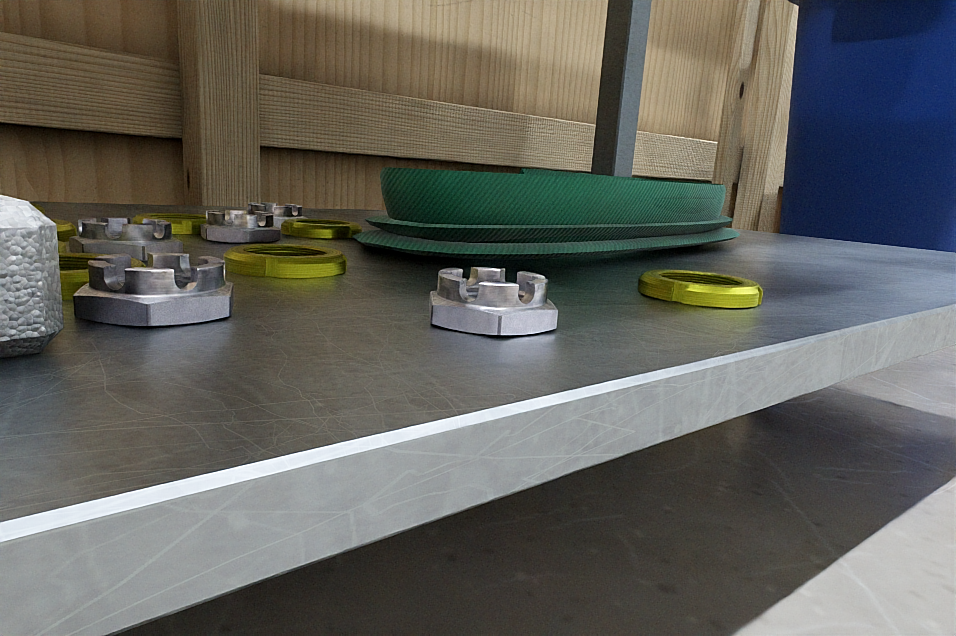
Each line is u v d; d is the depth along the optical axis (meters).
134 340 0.197
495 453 0.161
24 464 0.118
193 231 0.454
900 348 0.329
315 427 0.141
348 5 0.969
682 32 1.464
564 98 1.279
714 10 1.520
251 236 0.424
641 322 0.270
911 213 1.106
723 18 1.547
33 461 0.119
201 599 0.120
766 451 0.618
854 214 1.169
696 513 0.491
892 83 1.099
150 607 0.114
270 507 0.125
